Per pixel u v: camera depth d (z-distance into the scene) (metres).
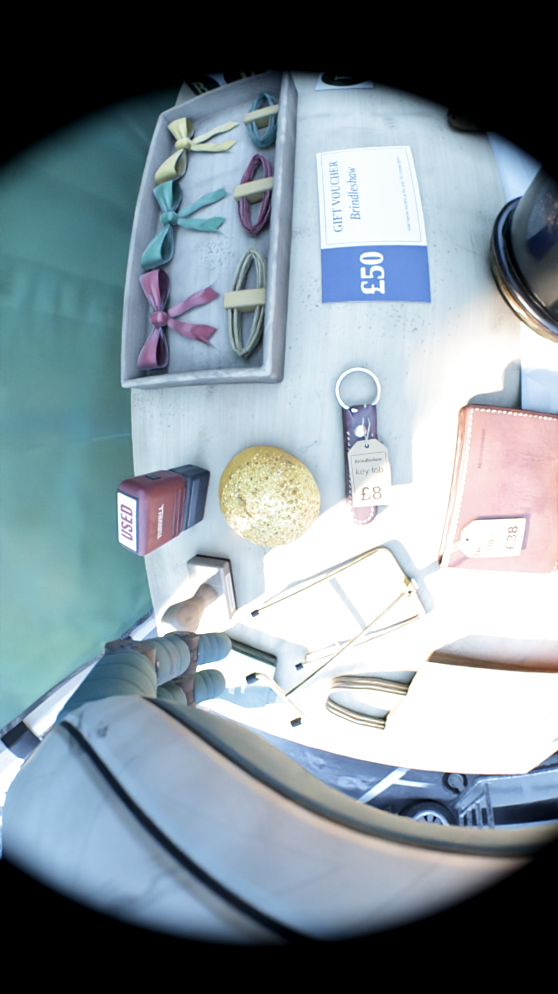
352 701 0.236
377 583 0.187
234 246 0.139
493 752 0.176
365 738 0.252
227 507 0.174
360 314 0.136
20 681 0.231
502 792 0.767
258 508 0.162
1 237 0.112
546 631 0.144
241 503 0.167
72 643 0.321
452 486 0.145
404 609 0.186
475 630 0.169
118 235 0.230
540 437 0.107
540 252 0.054
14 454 0.220
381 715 0.230
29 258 0.151
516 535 0.126
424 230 0.100
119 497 0.145
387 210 0.102
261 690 0.255
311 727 0.276
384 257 0.116
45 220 0.141
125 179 0.188
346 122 0.076
